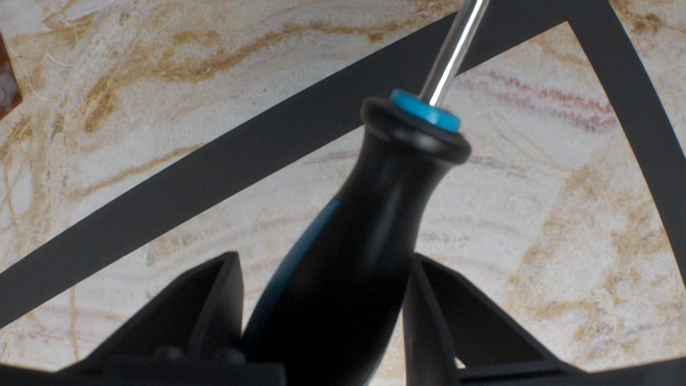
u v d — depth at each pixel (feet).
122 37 1.067
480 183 1.001
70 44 1.077
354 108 1.023
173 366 0.187
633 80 0.981
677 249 0.963
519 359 0.322
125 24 1.067
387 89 1.019
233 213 1.035
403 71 1.018
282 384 0.187
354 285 0.328
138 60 1.061
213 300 0.312
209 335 0.286
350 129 1.022
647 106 0.977
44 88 1.079
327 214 0.347
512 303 0.989
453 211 1.003
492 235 0.996
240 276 0.398
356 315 0.331
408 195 0.326
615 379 0.172
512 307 0.989
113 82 1.064
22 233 1.073
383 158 0.321
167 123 1.051
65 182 1.067
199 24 1.053
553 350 0.979
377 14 1.026
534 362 0.297
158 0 1.063
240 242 1.032
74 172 1.066
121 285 1.049
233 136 1.039
